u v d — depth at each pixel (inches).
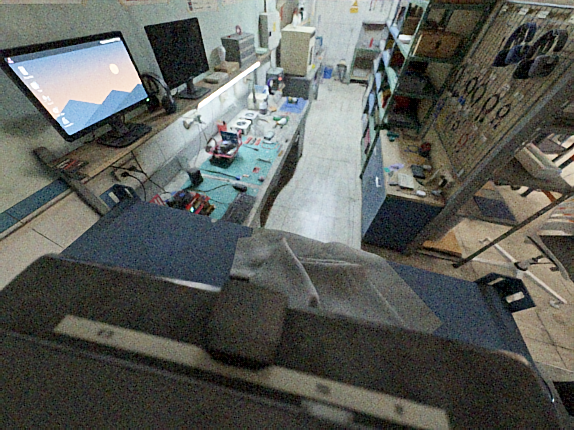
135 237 14.08
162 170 55.77
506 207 63.50
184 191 51.55
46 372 4.66
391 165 72.07
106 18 37.16
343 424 4.24
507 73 49.63
